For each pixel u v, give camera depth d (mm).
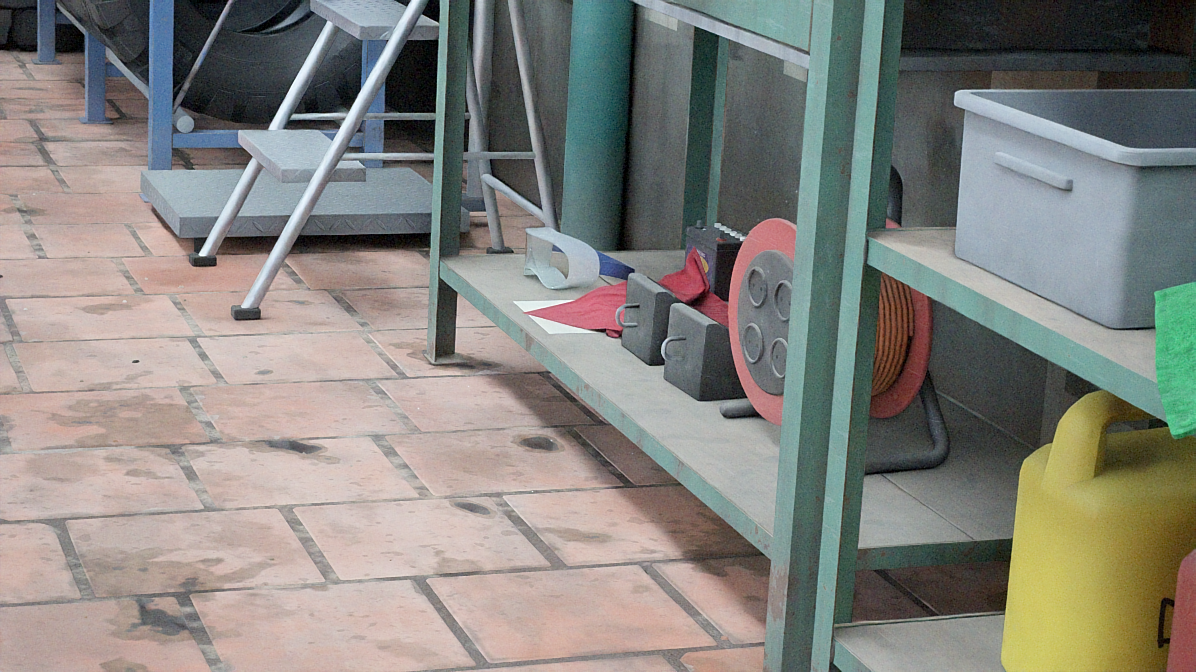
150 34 4735
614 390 3080
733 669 2639
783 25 2492
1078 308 2052
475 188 4706
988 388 3207
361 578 2848
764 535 2588
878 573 2963
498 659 2628
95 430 3337
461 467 3267
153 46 4717
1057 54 2555
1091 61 2544
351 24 3965
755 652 2690
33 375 3577
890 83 2317
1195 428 1764
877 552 2557
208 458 3246
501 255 3779
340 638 2662
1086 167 2029
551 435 3430
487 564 2913
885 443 2923
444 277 3698
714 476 2761
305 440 3348
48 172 5009
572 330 3357
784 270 2801
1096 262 2022
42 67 6306
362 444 3345
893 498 2720
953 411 3074
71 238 4443
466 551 2953
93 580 2790
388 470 3240
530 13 4947
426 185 4724
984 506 2711
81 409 3428
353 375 3670
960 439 2956
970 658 2381
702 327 3034
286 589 2795
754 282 2868
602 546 2996
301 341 3844
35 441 3276
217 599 2753
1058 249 2077
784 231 2813
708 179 3873
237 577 2824
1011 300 2096
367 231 4454
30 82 6069
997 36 2514
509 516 3092
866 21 2289
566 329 3361
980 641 2426
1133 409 2227
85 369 3623
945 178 3300
